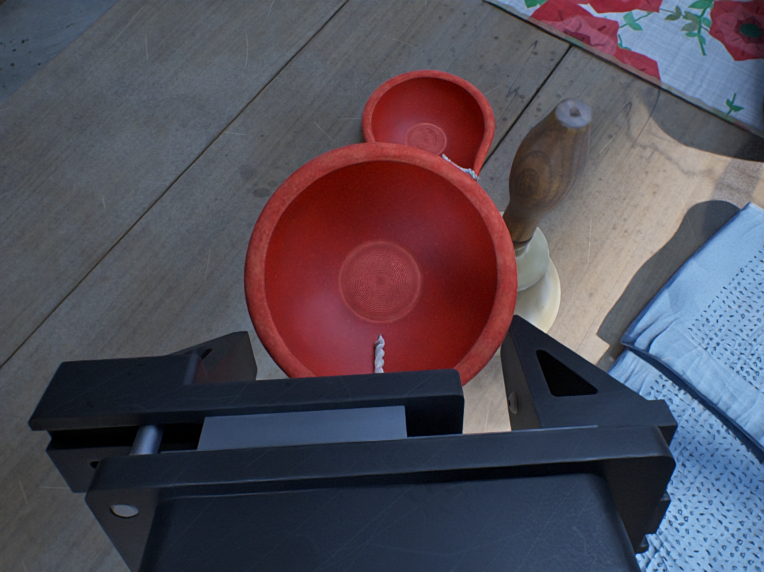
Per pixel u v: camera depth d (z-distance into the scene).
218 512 0.100
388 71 0.394
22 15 1.468
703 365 0.308
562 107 0.189
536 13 0.410
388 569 0.091
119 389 0.119
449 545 0.093
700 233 0.349
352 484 0.102
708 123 0.378
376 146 0.173
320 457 0.104
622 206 0.356
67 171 0.368
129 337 0.328
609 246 0.346
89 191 0.362
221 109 0.384
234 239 0.349
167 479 0.102
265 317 0.167
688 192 0.360
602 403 0.142
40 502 0.296
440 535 0.095
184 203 0.358
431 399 0.115
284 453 0.105
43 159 0.371
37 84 0.393
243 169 0.367
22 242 0.350
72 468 0.124
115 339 0.327
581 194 0.359
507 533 0.095
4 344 0.327
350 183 0.179
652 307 0.321
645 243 0.347
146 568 0.094
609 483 0.105
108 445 0.121
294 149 0.372
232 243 0.348
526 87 0.389
